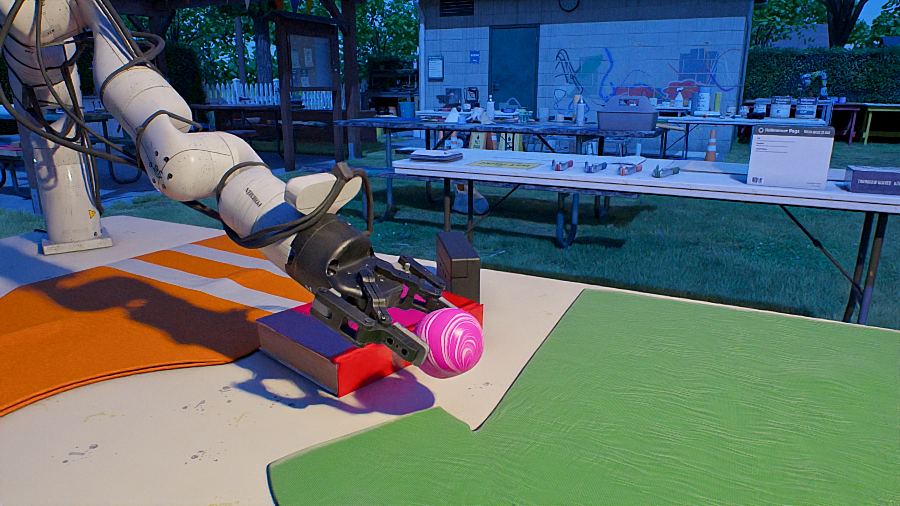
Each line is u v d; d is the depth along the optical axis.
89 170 1.070
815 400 0.568
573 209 4.027
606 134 3.772
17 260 1.042
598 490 0.444
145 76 0.642
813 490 0.442
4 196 5.742
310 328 0.650
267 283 0.895
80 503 0.435
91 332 0.717
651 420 0.537
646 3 9.345
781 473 0.462
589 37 9.864
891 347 0.684
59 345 0.681
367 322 0.491
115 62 0.643
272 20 6.984
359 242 0.557
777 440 0.505
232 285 0.876
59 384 0.590
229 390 0.599
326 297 0.500
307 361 0.614
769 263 3.408
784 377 0.612
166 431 0.527
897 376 0.614
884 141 10.872
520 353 0.683
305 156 8.878
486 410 0.563
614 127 3.750
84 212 1.104
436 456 0.485
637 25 9.484
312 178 0.537
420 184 6.163
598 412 0.551
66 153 1.064
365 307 0.535
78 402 0.575
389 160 4.606
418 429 0.523
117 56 0.647
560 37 10.079
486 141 7.772
